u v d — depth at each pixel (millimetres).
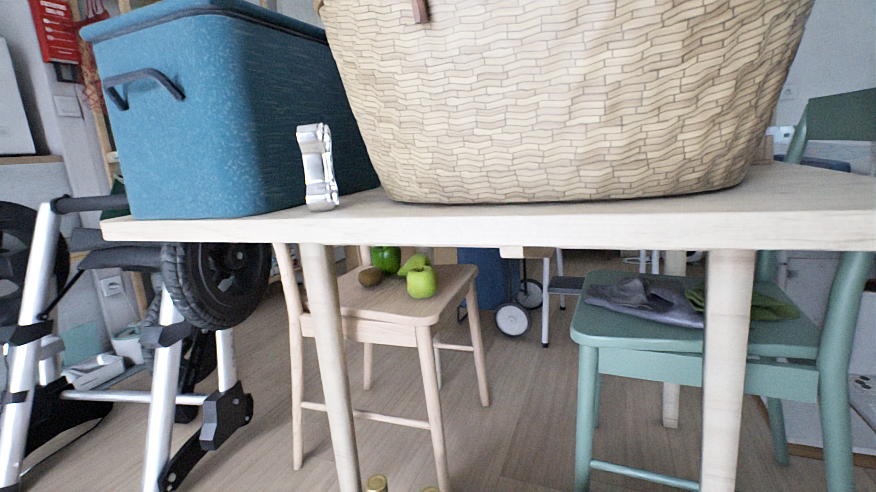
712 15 270
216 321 973
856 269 552
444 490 926
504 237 316
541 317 1887
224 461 1137
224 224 429
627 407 1219
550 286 1601
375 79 369
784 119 2461
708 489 621
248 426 1280
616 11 276
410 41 334
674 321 719
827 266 1516
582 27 286
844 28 2279
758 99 304
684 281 931
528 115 318
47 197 1707
